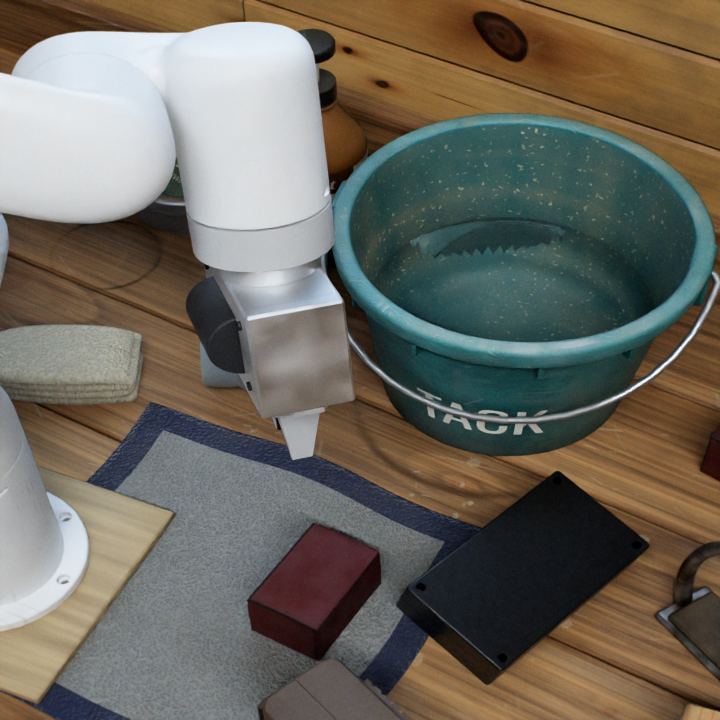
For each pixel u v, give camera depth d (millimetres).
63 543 1002
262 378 790
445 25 1118
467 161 1074
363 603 986
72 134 663
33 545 941
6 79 652
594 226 1095
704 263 955
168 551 1021
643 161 1026
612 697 945
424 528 1031
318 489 1054
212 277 843
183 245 1223
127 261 1211
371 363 1013
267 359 784
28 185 673
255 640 974
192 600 994
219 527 1034
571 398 996
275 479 1061
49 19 1327
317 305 774
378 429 1092
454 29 1117
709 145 1076
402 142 1037
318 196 772
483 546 959
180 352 1144
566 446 1080
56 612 978
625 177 1047
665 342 1147
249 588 1000
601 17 1036
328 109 1085
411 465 1070
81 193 680
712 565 1011
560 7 1048
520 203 1107
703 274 949
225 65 712
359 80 1215
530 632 932
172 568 1012
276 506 1045
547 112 1134
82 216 692
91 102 665
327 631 945
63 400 1106
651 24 1019
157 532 1021
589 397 1007
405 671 957
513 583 948
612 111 1099
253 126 727
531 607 941
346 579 947
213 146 736
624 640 972
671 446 1079
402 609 964
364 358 1014
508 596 943
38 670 949
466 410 1013
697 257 960
